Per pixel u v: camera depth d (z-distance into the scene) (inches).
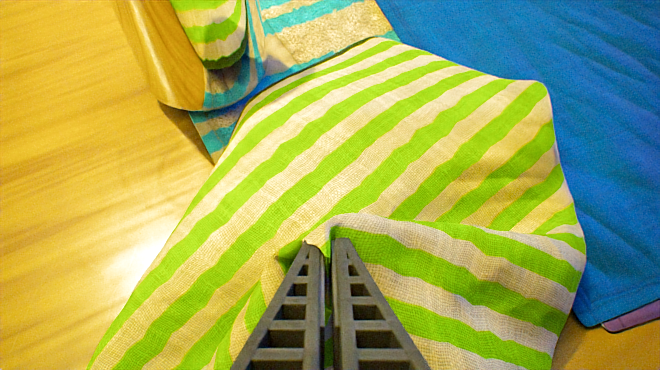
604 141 9.47
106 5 12.20
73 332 7.92
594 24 11.23
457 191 7.94
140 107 10.43
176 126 10.15
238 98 9.83
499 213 8.15
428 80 8.89
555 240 6.95
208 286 7.24
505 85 8.53
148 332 7.07
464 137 7.98
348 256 4.93
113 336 7.08
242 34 8.81
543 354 6.87
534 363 6.56
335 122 8.02
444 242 5.84
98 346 7.17
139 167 9.61
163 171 9.56
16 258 8.62
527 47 10.85
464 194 7.98
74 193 9.31
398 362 3.44
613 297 8.01
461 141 7.95
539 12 11.46
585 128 9.64
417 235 5.67
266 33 11.36
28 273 8.46
